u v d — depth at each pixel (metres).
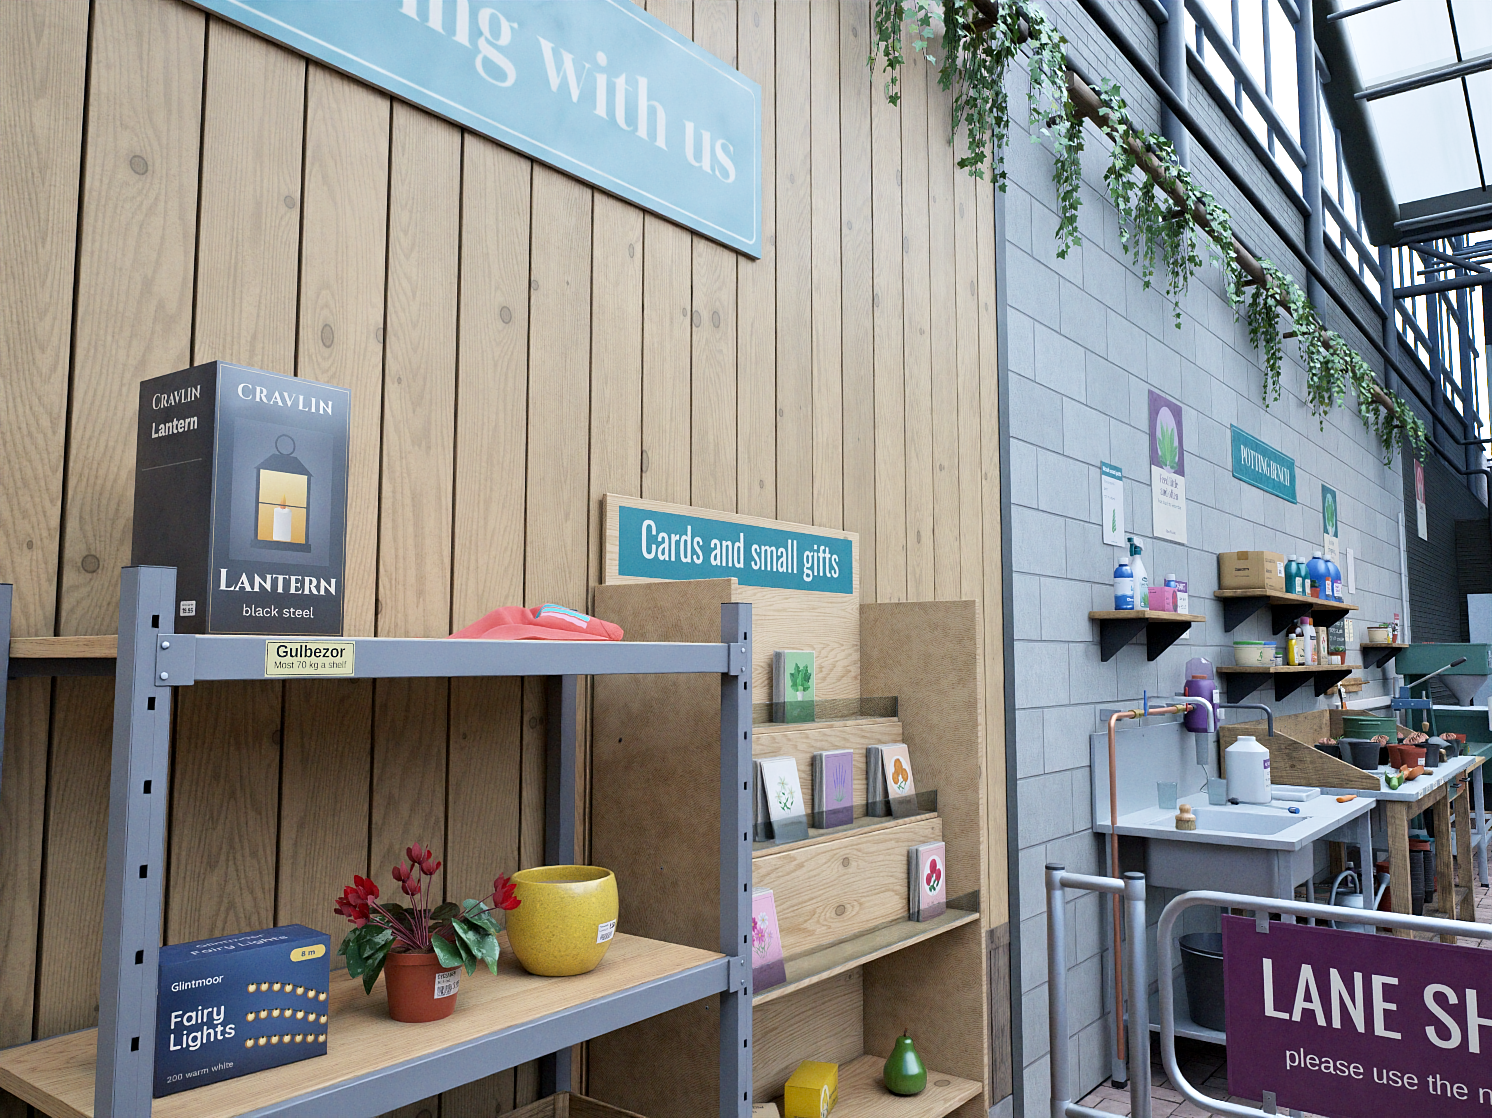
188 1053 1.163
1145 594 4.061
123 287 1.461
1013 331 3.608
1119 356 4.362
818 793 2.348
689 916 1.885
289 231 1.650
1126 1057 4.015
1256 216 6.595
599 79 2.158
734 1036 1.677
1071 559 3.876
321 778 1.642
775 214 2.620
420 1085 1.248
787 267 2.640
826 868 2.213
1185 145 5.226
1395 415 8.614
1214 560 5.200
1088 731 3.909
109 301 1.446
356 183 1.744
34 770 1.350
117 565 1.436
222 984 1.191
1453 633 11.781
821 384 2.727
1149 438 4.584
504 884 1.433
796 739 2.329
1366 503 8.293
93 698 1.405
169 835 1.477
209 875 1.506
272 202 1.632
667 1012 1.899
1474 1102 2.074
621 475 2.165
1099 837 3.933
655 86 2.285
